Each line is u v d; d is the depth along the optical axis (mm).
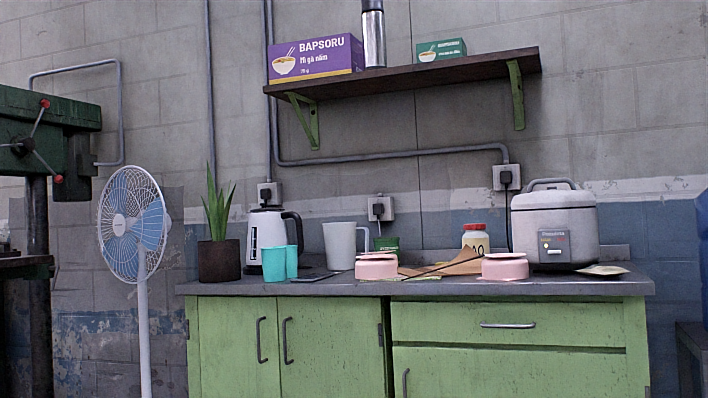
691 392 1623
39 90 2589
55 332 2533
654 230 1693
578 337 1311
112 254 1969
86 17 2495
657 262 1689
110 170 2434
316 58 1854
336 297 1528
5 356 2598
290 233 2123
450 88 1918
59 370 2521
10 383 2628
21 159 2030
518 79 1833
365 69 1799
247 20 2203
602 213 1745
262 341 1605
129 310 2386
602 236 1744
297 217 1881
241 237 2198
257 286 1589
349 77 1790
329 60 1838
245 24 2206
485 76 1826
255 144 2182
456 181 1906
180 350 2292
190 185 2286
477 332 1393
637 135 1713
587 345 1304
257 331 1561
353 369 1507
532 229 1491
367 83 1841
